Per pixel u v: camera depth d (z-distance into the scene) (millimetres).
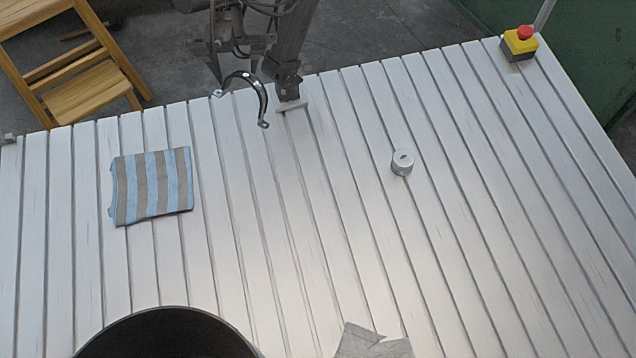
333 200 1097
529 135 1161
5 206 1087
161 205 1069
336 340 937
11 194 1102
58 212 1078
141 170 1113
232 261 1017
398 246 1029
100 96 1952
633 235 1033
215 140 1166
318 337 940
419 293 991
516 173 1111
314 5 1015
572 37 1967
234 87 2336
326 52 2437
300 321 955
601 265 1002
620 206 1067
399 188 1096
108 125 1191
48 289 994
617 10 1743
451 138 1159
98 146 1176
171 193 1085
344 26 2523
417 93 1236
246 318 960
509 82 1240
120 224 1052
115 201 1084
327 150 1148
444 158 1133
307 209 1073
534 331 940
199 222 1062
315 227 1065
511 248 1023
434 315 958
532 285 996
